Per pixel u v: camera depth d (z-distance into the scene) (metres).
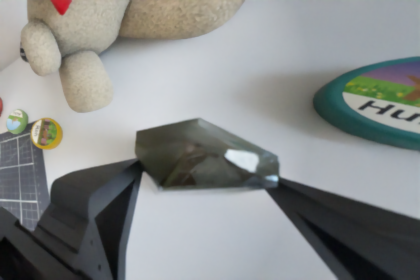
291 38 0.107
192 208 0.109
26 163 0.228
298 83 0.098
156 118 0.142
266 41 0.114
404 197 0.069
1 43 0.356
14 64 0.378
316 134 0.088
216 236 0.098
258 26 0.119
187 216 0.109
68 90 0.169
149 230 0.119
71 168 0.181
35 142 0.214
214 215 0.102
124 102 0.167
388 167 0.073
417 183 0.068
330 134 0.085
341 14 0.097
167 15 0.131
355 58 0.089
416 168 0.070
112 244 0.070
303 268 0.078
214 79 0.125
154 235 0.117
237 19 0.129
